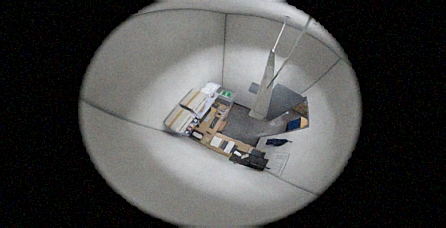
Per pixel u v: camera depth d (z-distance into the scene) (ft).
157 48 1.495
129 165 0.515
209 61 4.347
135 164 0.622
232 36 3.573
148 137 1.866
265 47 3.424
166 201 0.329
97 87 0.554
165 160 1.313
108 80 0.775
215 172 1.903
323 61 1.839
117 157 0.452
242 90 8.300
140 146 1.161
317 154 1.651
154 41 1.245
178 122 3.510
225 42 4.183
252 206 0.550
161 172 0.849
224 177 1.724
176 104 3.909
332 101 1.790
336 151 0.861
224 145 6.226
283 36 2.223
